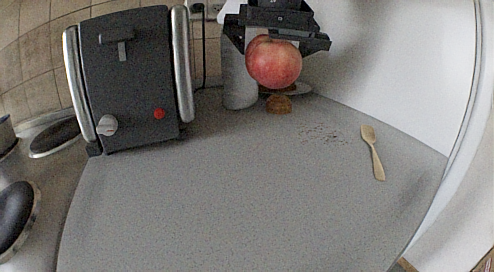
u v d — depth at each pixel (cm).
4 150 16.7
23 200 9.7
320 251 11.3
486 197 23.2
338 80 42.8
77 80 15.5
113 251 10.2
